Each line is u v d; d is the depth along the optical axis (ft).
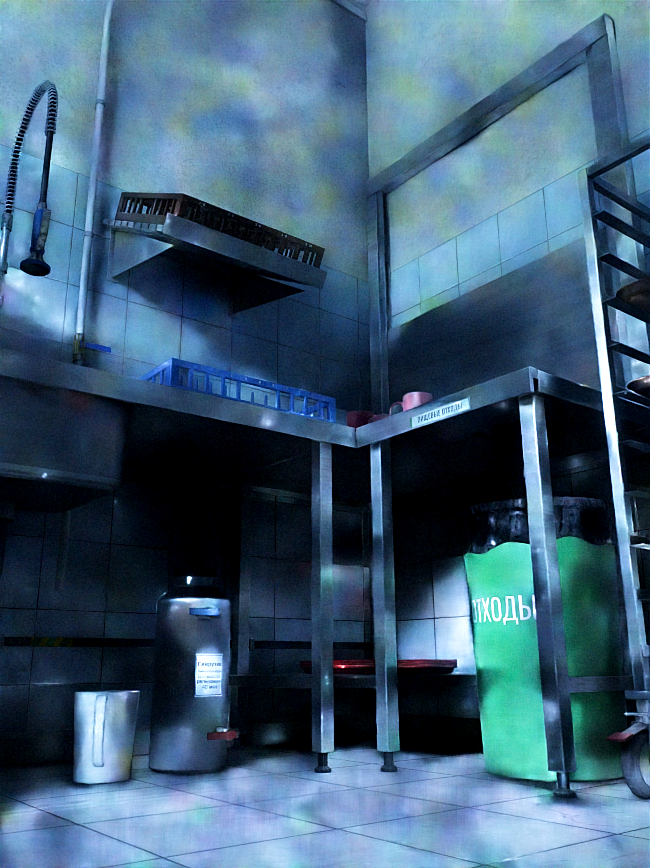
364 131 11.622
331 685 6.369
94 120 8.766
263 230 7.694
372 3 12.164
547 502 5.483
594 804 4.711
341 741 8.685
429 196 10.314
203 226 7.327
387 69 11.550
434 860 3.388
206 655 6.343
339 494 9.356
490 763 6.011
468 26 10.274
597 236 6.024
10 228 7.552
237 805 4.749
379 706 6.358
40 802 4.895
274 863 3.353
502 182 9.307
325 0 11.749
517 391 5.613
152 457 7.647
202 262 9.245
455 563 8.877
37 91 7.378
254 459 7.744
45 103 8.432
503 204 9.233
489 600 6.161
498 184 9.353
